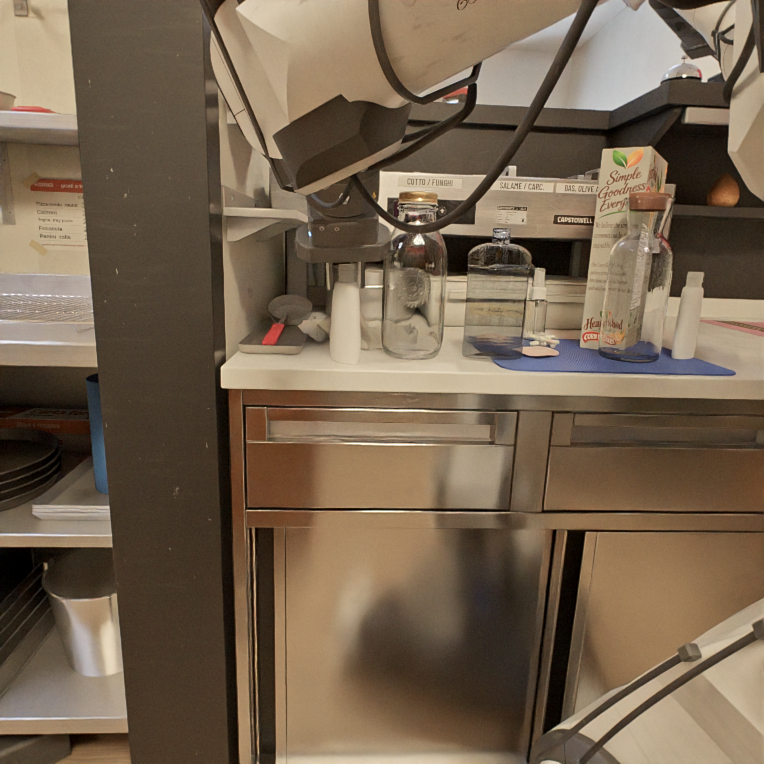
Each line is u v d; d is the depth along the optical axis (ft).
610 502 2.768
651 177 2.953
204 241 2.324
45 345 2.874
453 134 4.684
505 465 2.694
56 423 4.485
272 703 3.210
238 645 2.852
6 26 4.364
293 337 3.225
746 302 5.074
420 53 0.828
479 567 2.963
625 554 2.844
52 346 2.877
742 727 1.244
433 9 0.767
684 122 3.860
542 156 4.761
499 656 3.098
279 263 4.600
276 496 2.672
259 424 2.585
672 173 4.847
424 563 2.941
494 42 0.811
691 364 2.821
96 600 3.596
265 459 2.626
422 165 4.729
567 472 2.719
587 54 16.767
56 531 3.349
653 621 2.945
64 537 3.318
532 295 3.319
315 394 2.566
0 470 3.723
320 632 3.006
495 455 2.680
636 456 2.718
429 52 0.825
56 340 2.910
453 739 3.212
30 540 3.312
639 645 2.975
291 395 2.561
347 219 2.192
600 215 3.009
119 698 3.642
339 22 0.822
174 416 2.489
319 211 2.147
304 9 0.837
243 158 3.026
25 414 4.565
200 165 2.256
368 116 0.944
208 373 2.452
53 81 4.468
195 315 2.392
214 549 2.648
